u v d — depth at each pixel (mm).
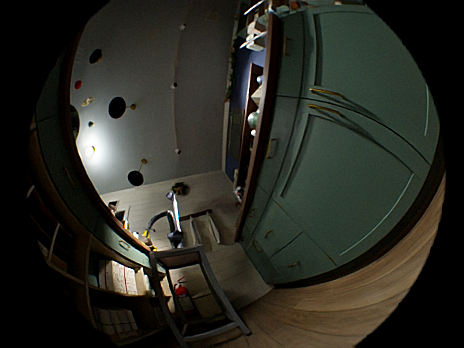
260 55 927
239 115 1721
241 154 1585
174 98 1477
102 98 631
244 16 534
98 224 226
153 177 2028
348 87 157
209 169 2703
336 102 219
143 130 1474
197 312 426
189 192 2124
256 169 700
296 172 463
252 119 640
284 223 563
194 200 1963
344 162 256
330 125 275
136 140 1476
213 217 1703
